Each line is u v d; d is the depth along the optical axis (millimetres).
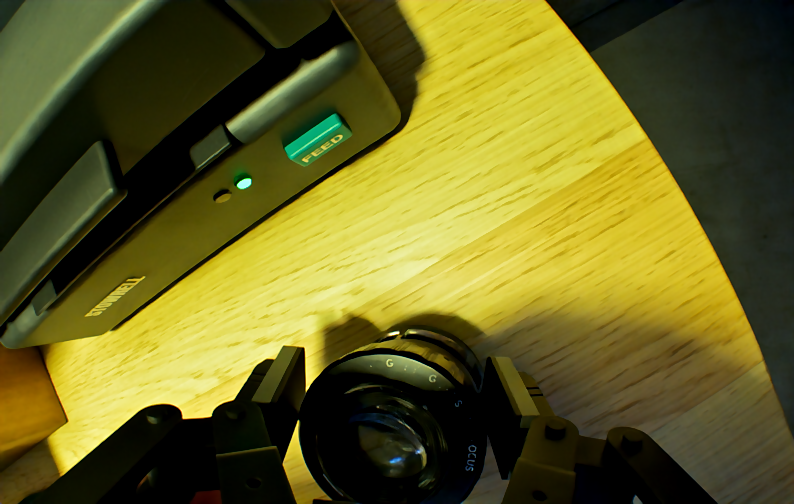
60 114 75
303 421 127
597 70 160
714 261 146
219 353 200
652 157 154
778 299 842
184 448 85
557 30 164
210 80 95
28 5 77
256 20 85
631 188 156
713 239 897
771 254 851
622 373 154
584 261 160
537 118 166
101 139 90
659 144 938
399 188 180
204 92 97
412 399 113
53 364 237
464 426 115
